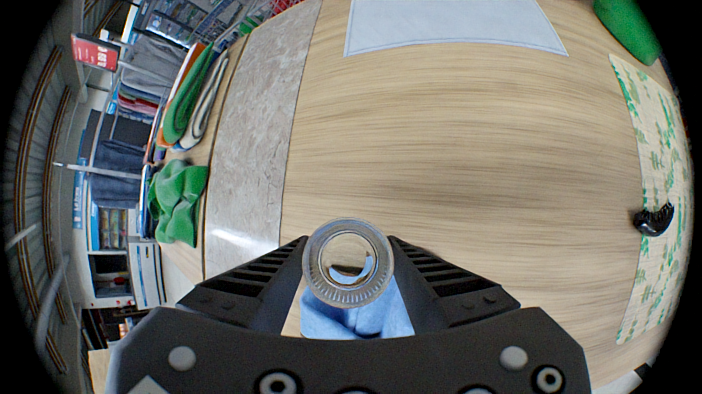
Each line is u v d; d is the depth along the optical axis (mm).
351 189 235
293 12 341
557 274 121
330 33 279
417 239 197
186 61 395
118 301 3013
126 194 865
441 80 196
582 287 99
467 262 172
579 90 107
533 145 146
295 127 284
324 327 199
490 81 169
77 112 1564
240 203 326
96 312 2494
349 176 238
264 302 54
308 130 272
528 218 146
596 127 98
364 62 243
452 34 188
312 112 273
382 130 224
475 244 170
